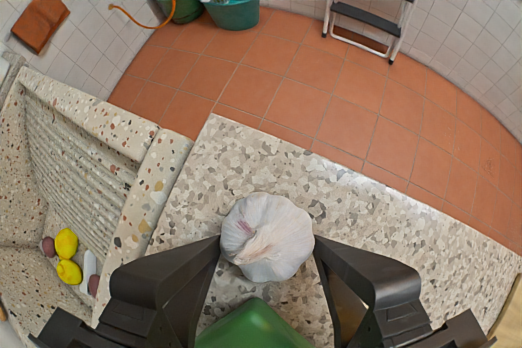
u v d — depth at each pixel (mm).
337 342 82
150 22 1328
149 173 196
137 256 182
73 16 755
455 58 868
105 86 1257
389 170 1009
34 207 495
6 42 424
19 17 400
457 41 756
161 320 64
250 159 166
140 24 1140
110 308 58
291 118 1124
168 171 194
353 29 1184
